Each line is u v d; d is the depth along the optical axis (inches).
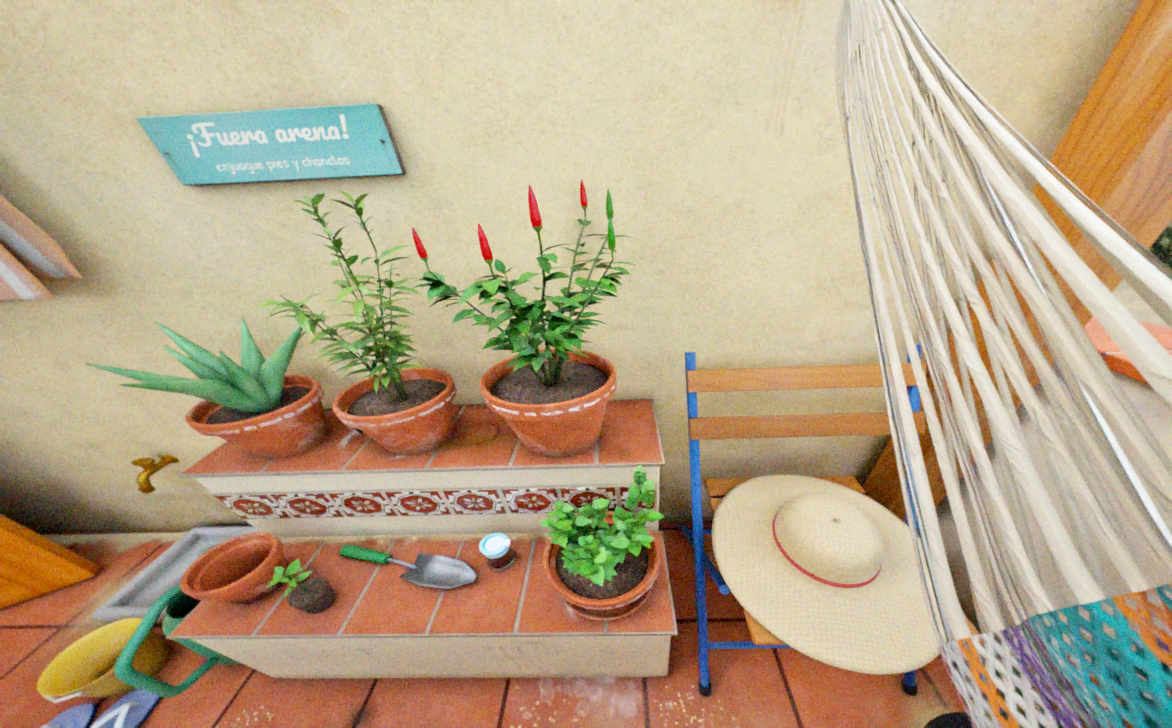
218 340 32.24
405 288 25.57
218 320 31.02
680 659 35.37
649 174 24.11
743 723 31.10
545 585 30.14
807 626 23.70
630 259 27.57
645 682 33.96
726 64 20.72
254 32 20.05
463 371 34.13
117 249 27.40
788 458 41.29
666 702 32.56
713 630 37.45
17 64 20.95
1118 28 19.70
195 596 26.66
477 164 23.83
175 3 19.39
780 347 32.26
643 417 33.16
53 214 25.91
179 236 26.78
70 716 33.22
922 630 23.33
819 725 30.77
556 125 22.52
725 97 21.63
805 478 35.32
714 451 40.66
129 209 25.67
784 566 26.73
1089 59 20.48
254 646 29.91
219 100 21.89
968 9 19.30
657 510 32.37
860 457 41.10
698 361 33.24
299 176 23.78
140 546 49.64
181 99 21.87
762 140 22.91
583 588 26.13
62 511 48.91
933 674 33.46
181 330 31.65
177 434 39.63
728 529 30.40
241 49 20.48
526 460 28.84
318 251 27.38
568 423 25.47
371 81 21.29
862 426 29.49
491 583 30.50
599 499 28.14
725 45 20.23
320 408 31.49
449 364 33.65
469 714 32.45
